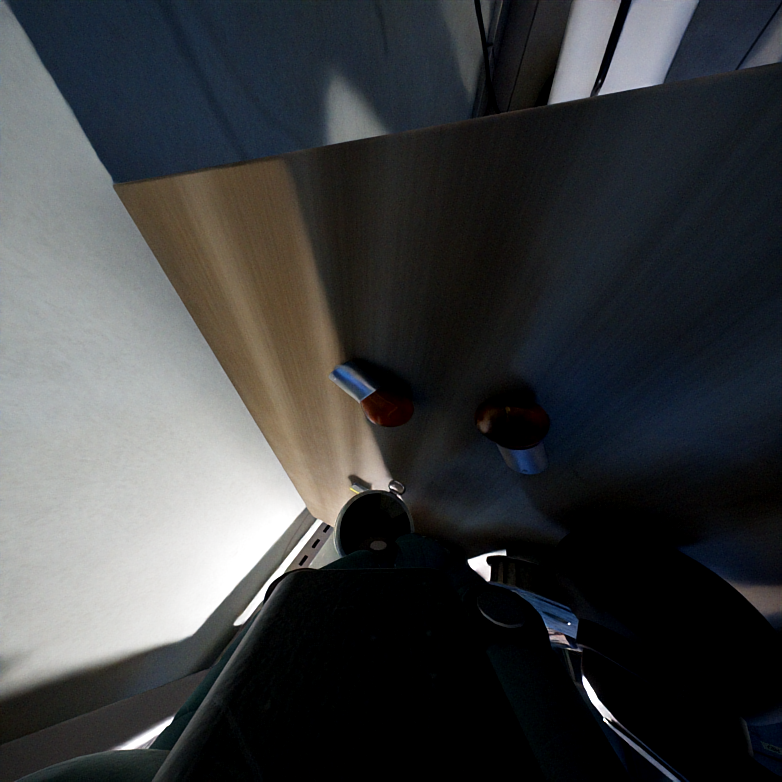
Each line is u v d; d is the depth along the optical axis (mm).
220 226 87
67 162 96
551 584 123
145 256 126
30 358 106
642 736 55
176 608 246
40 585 140
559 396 74
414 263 66
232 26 122
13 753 95
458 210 55
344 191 62
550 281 56
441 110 331
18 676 147
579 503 103
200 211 87
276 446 244
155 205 94
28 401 110
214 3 113
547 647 57
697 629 66
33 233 95
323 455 202
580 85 288
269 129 154
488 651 55
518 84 421
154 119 111
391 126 254
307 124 174
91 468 140
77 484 137
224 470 232
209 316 132
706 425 62
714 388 56
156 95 109
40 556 135
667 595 73
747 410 56
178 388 165
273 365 138
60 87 88
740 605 67
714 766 50
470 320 70
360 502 147
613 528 97
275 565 422
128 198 98
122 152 106
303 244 78
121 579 182
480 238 56
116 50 96
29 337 103
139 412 150
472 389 87
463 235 57
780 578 83
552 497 108
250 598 385
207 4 112
